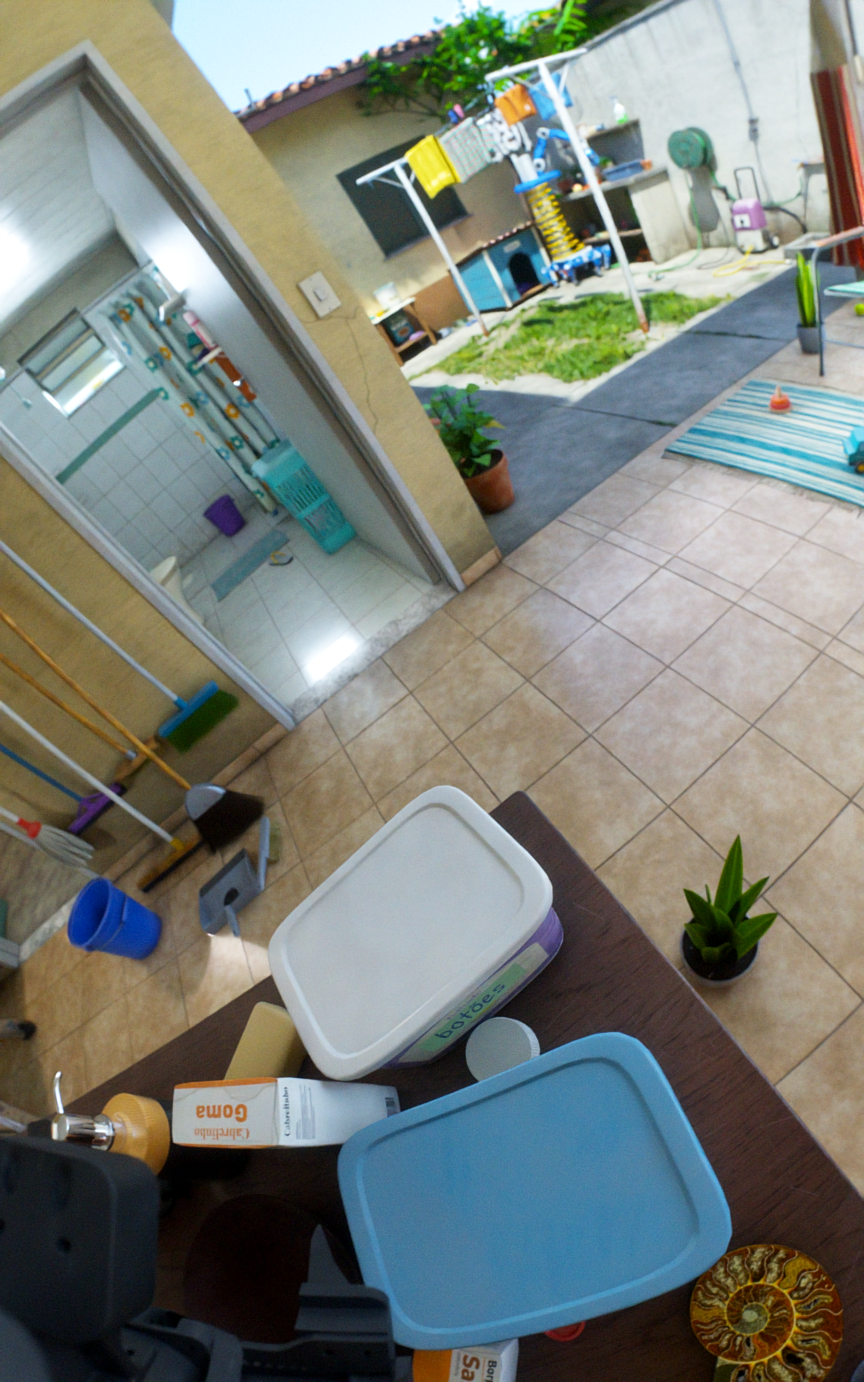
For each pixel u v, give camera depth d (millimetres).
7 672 1443
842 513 1271
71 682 1426
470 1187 208
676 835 1076
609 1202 175
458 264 4393
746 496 1522
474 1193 205
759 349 2000
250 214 1033
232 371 2462
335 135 3475
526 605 1766
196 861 1863
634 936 337
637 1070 207
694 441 1817
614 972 329
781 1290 149
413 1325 168
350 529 2726
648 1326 174
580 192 3431
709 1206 152
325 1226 262
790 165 2125
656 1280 141
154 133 807
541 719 1461
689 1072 264
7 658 1376
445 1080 339
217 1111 259
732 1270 169
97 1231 78
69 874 2313
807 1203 179
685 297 2743
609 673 1428
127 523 3837
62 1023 1710
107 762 1768
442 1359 187
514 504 2182
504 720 1528
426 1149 231
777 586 1276
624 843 1133
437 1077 343
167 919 1758
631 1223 165
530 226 3958
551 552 1865
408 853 356
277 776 1907
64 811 1793
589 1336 184
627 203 3563
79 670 1552
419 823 367
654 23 1831
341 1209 304
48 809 1758
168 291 1741
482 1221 194
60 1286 67
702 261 3159
